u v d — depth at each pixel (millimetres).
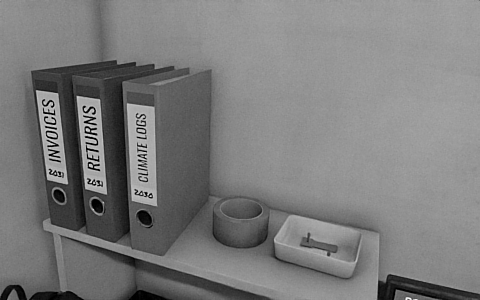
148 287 932
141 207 566
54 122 579
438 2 559
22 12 603
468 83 576
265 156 734
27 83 634
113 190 585
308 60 652
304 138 696
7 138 614
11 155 627
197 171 687
